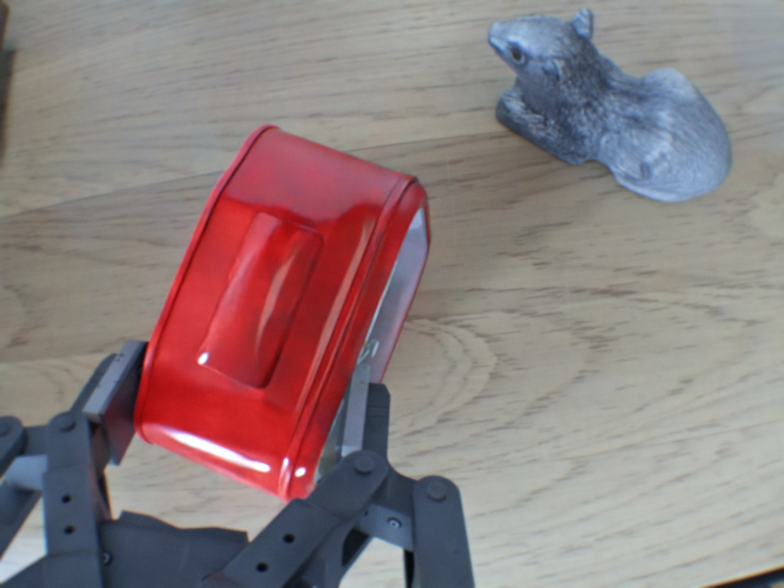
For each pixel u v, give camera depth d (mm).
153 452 264
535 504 242
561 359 252
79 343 278
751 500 230
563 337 253
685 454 238
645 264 254
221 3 303
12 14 326
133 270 281
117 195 289
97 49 309
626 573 232
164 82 298
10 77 315
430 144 275
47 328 281
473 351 257
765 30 267
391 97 281
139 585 105
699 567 228
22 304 286
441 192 270
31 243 291
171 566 111
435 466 250
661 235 256
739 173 256
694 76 267
